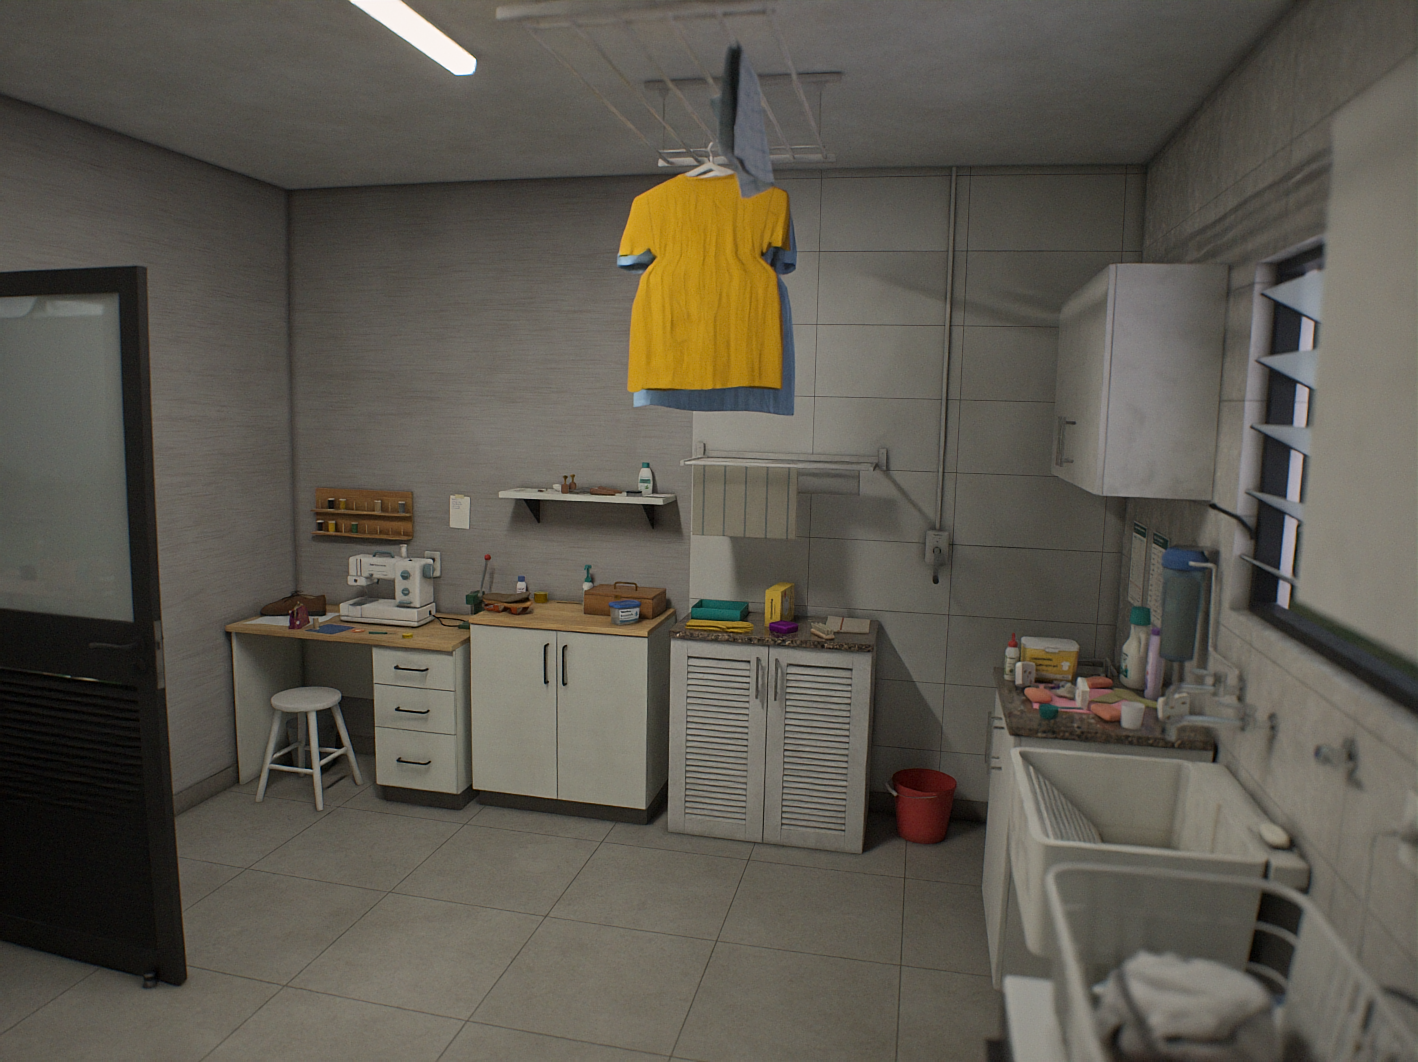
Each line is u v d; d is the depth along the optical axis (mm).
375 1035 2599
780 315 2716
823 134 3426
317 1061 2479
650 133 3466
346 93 3037
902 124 3275
